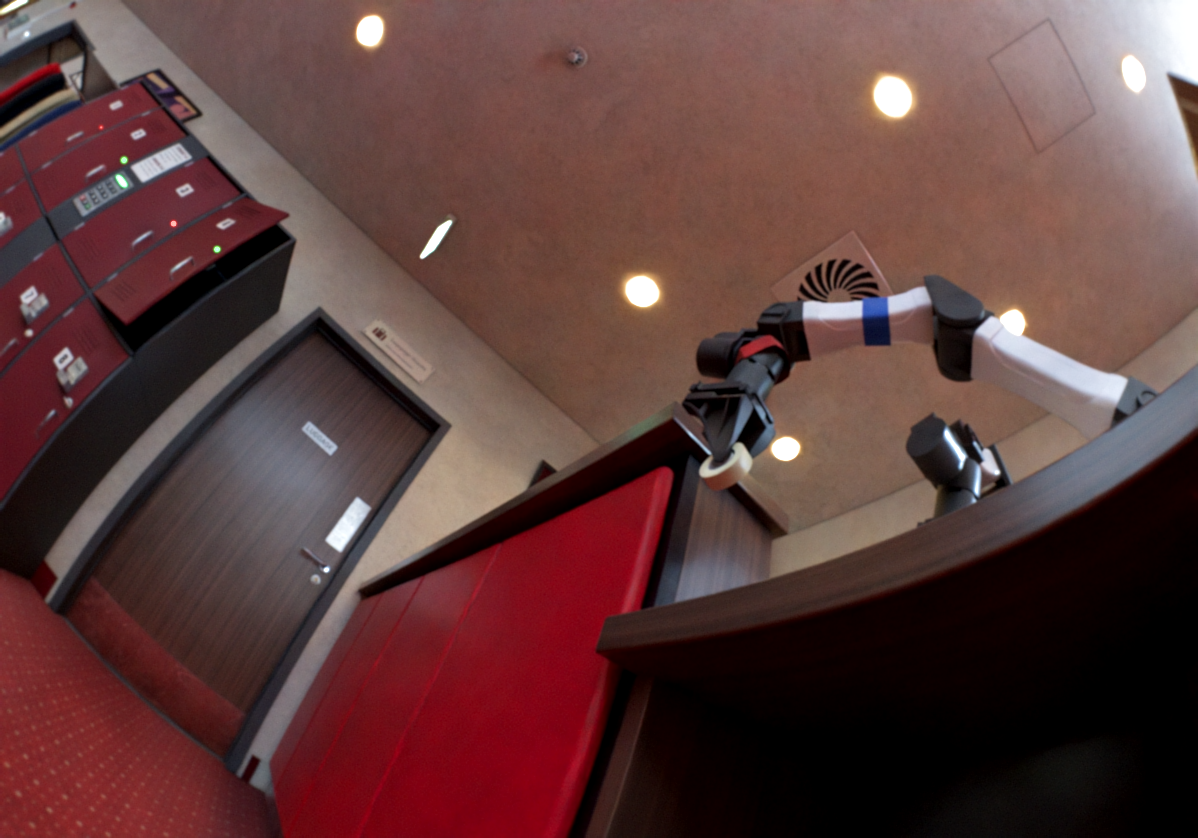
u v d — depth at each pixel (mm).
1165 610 138
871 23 1188
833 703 347
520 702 457
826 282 2014
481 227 2407
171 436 1438
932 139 1400
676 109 1734
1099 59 658
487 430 2655
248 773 1044
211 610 1345
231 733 1142
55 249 818
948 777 438
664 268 2263
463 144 2104
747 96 1600
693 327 2430
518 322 2763
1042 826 220
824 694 334
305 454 1954
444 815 376
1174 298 1017
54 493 797
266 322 1971
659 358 2627
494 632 631
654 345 2581
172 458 1429
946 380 2079
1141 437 114
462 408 2604
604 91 1764
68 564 878
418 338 2603
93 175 978
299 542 1760
